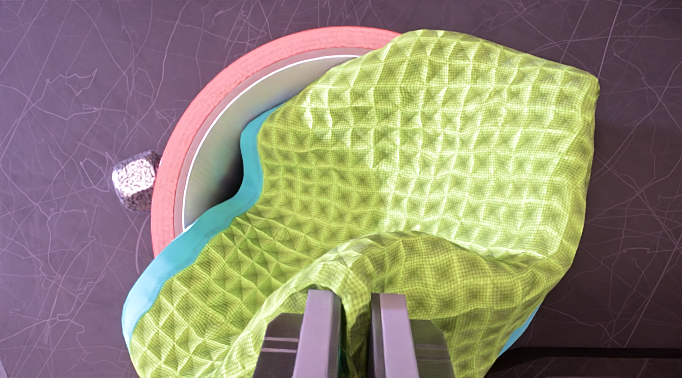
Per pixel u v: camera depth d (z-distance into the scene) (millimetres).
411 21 255
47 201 252
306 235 202
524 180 163
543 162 159
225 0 262
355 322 121
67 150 255
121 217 249
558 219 154
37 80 261
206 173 203
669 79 243
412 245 143
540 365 179
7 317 245
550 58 248
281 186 211
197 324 176
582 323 230
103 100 258
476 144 175
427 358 114
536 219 157
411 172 189
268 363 110
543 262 147
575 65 247
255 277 188
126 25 263
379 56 183
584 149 157
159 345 173
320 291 129
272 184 213
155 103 256
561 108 162
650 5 249
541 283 144
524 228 159
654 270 231
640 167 238
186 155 190
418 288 138
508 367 183
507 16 252
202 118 191
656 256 232
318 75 205
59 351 241
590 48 247
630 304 230
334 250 140
